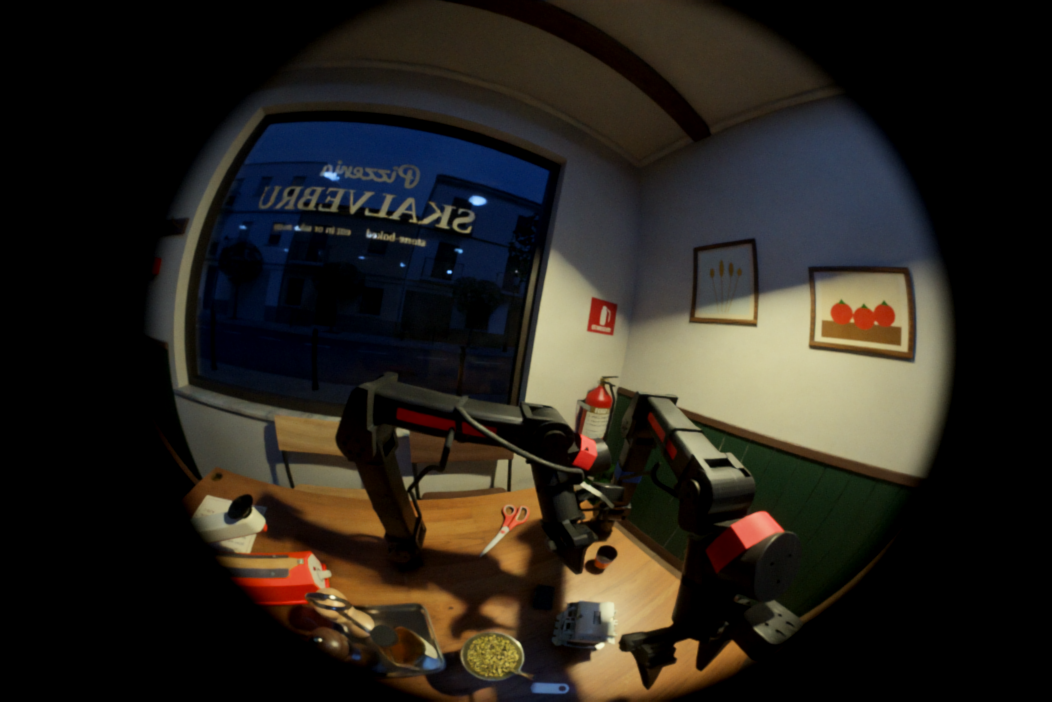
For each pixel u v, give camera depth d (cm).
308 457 51.8
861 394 24.8
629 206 124.5
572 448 27.5
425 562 23.8
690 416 86.8
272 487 19.4
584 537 17.0
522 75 58.5
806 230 43.2
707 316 87.9
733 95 37.9
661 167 109.9
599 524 40.5
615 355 129.1
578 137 99.3
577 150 100.2
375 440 19.0
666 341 108.1
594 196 109.6
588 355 118.5
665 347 108.2
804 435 41.4
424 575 20.5
